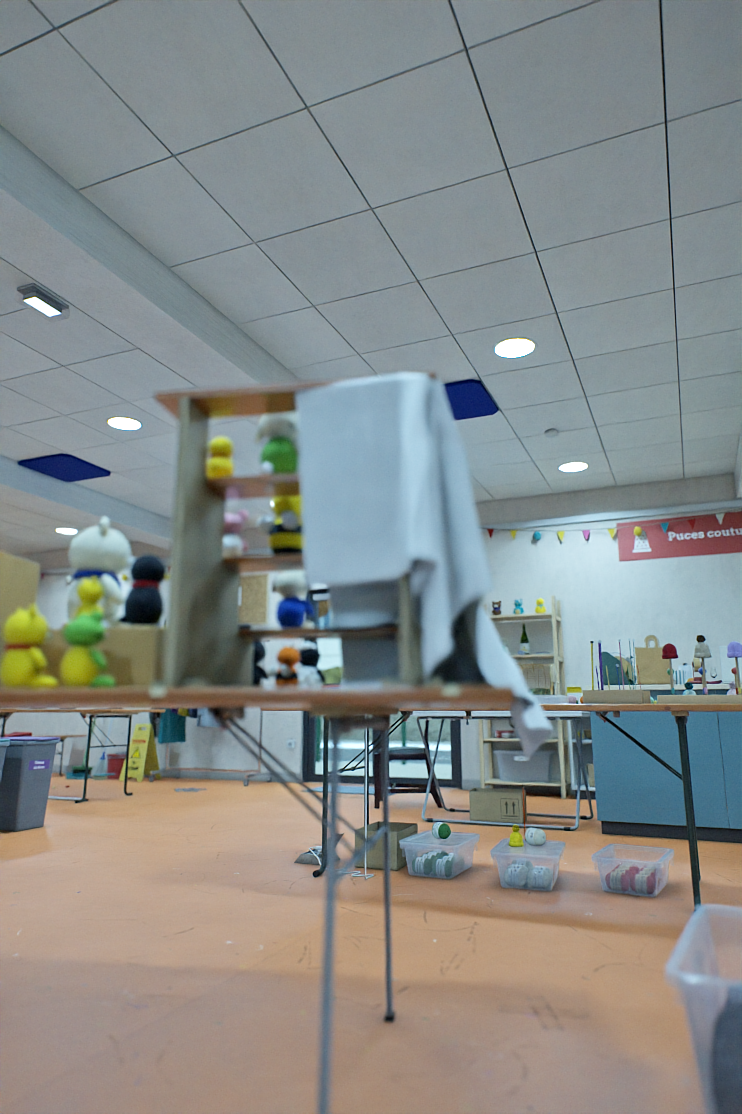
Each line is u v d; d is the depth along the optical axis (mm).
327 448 1337
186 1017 1801
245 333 4307
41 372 4816
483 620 1533
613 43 2460
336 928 2541
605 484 7132
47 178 2995
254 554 8710
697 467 6641
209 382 4382
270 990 1974
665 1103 1413
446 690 1181
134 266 3443
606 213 3284
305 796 6596
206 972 2111
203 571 1445
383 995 1940
